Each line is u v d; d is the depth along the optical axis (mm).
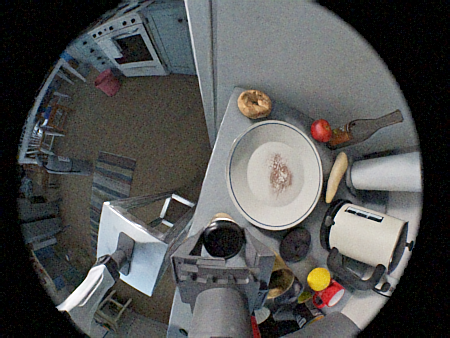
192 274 98
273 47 145
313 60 133
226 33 139
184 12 378
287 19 78
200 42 169
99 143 1151
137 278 339
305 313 219
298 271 278
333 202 280
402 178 99
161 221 1019
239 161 261
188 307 267
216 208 273
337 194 283
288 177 272
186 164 1182
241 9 83
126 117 1166
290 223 255
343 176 285
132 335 713
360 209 194
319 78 165
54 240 1034
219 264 106
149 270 341
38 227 544
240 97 253
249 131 254
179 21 446
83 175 1137
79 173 954
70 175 1125
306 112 293
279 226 254
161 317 1144
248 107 250
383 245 96
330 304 192
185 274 100
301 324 197
